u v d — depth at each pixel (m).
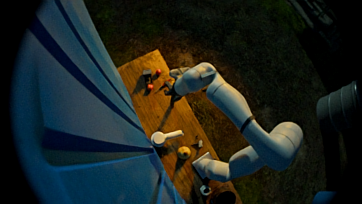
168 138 0.927
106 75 0.365
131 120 0.486
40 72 0.071
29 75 0.057
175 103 1.062
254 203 1.416
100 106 0.204
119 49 1.784
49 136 0.068
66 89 0.110
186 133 1.015
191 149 0.990
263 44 2.027
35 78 0.063
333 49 2.424
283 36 2.159
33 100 0.057
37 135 0.053
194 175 0.945
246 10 2.214
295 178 1.533
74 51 0.162
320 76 2.043
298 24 2.358
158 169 0.500
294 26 2.280
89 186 0.080
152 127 1.005
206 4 2.145
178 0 2.123
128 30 1.874
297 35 2.216
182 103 1.066
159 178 0.488
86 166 0.094
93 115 0.159
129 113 0.508
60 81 0.102
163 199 0.286
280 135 0.296
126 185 0.148
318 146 1.676
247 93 1.775
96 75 0.252
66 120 0.092
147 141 0.647
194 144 0.989
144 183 0.226
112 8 1.992
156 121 1.018
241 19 2.126
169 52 1.822
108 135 0.182
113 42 1.811
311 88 1.938
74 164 0.087
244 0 2.319
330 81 2.065
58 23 0.118
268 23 2.205
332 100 1.506
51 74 0.088
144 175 0.259
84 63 0.196
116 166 0.153
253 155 0.428
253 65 1.895
